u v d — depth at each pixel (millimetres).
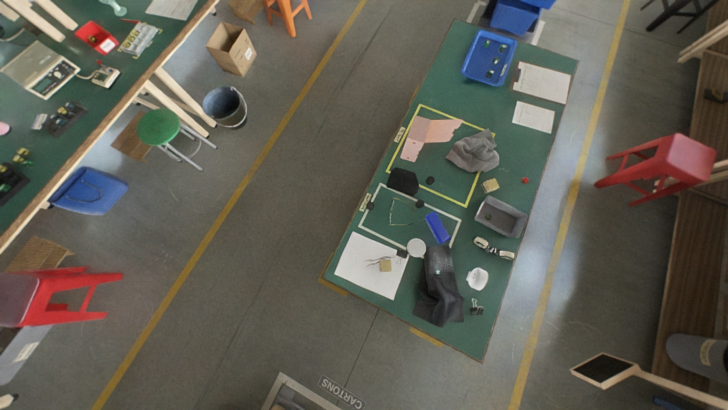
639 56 2354
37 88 1372
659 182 1850
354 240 1177
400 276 1129
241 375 1688
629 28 2449
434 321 1049
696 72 2293
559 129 2157
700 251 1737
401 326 1753
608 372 1506
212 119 2136
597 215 1945
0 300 1387
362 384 1661
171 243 1944
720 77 2127
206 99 2042
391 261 1148
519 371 1665
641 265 1837
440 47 1486
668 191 1704
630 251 1866
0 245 1225
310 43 2468
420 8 2569
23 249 1816
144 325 1785
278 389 1660
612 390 1627
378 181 1258
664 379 1423
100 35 1557
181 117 1866
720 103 2054
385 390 1649
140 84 1476
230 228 1969
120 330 1779
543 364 1674
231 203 2025
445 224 1192
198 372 1697
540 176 1250
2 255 1942
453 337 1058
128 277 1879
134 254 1926
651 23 2398
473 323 1072
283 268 1877
